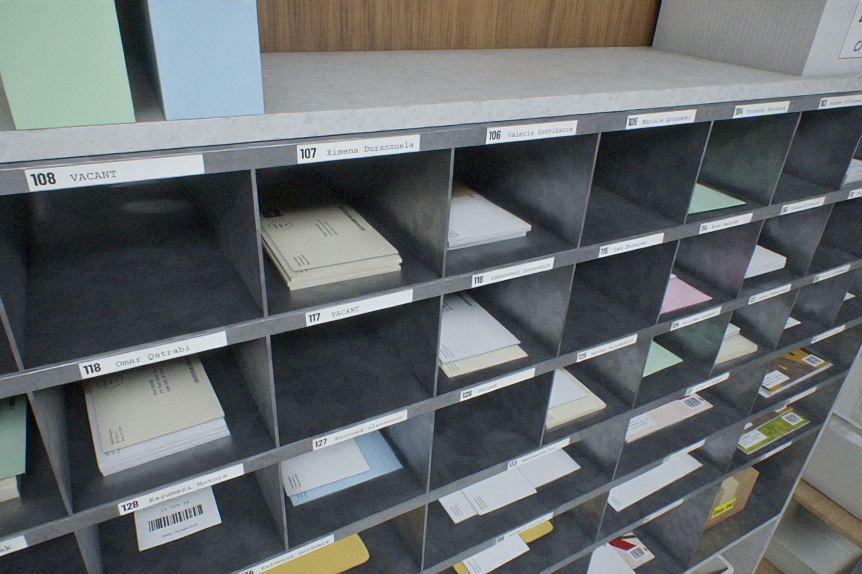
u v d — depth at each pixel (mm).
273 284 527
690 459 1157
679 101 610
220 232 579
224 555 605
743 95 657
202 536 623
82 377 427
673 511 1264
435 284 555
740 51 783
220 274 537
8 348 424
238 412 586
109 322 460
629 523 1017
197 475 516
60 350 426
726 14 789
